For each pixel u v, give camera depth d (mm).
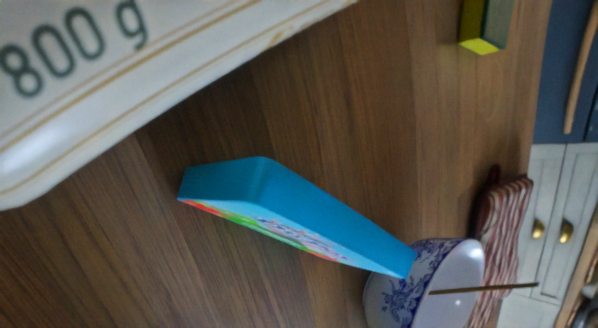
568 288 1226
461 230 365
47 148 56
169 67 60
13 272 155
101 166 155
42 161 58
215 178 142
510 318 1565
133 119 67
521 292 1432
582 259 1107
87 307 181
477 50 252
